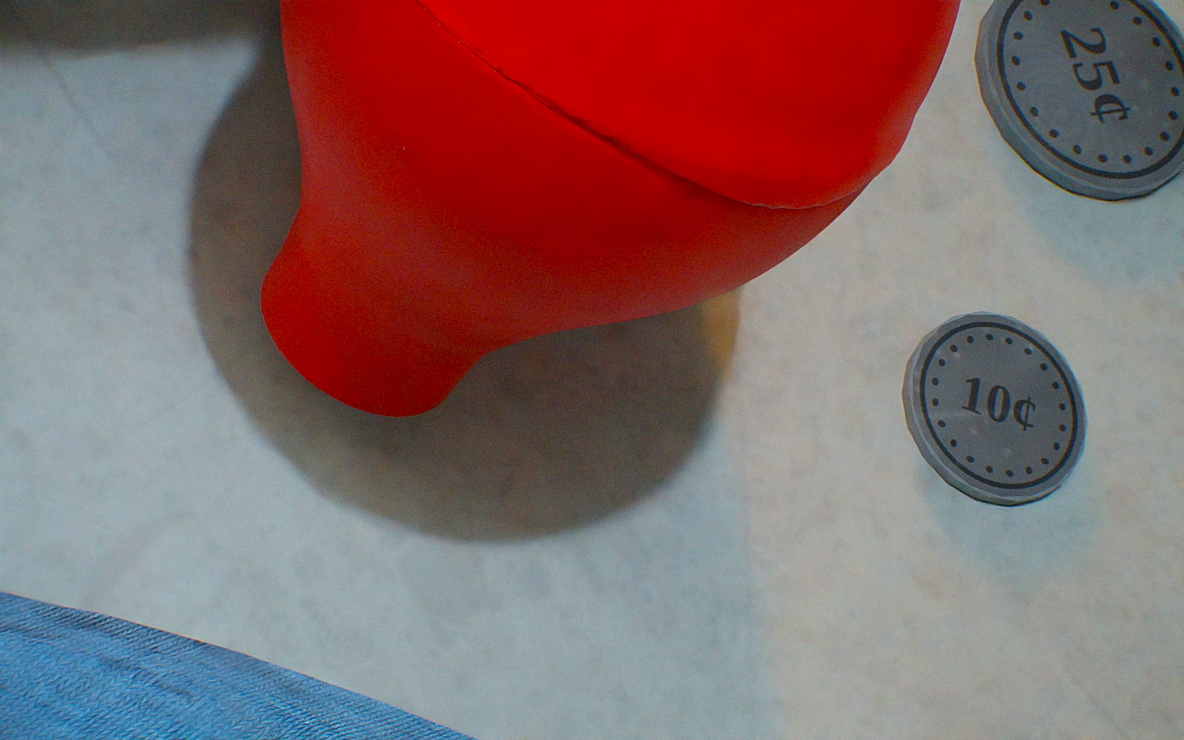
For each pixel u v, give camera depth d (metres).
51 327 0.243
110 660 0.184
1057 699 0.265
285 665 0.240
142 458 0.242
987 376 0.272
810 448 0.264
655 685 0.251
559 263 0.214
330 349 0.239
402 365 0.238
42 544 0.236
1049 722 0.263
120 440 0.242
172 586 0.239
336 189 0.223
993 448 0.270
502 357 0.257
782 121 0.206
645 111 0.203
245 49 0.258
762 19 0.202
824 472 0.264
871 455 0.266
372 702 0.197
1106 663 0.268
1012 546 0.268
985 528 0.268
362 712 0.195
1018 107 0.283
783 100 0.205
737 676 0.254
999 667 0.264
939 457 0.267
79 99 0.251
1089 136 0.285
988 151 0.283
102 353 0.244
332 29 0.212
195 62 0.256
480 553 0.250
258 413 0.247
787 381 0.266
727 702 0.253
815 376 0.267
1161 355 0.282
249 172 0.254
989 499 0.268
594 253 0.212
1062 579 0.269
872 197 0.276
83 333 0.244
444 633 0.246
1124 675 0.268
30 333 0.242
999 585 0.267
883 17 0.207
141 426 0.243
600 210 0.209
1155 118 0.289
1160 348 0.282
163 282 0.248
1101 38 0.290
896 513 0.265
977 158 0.282
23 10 0.252
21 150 0.247
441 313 0.228
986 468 0.269
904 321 0.273
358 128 0.213
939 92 0.283
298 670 0.240
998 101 0.283
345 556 0.245
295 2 0.216
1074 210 0.284
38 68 0.251
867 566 0.262
